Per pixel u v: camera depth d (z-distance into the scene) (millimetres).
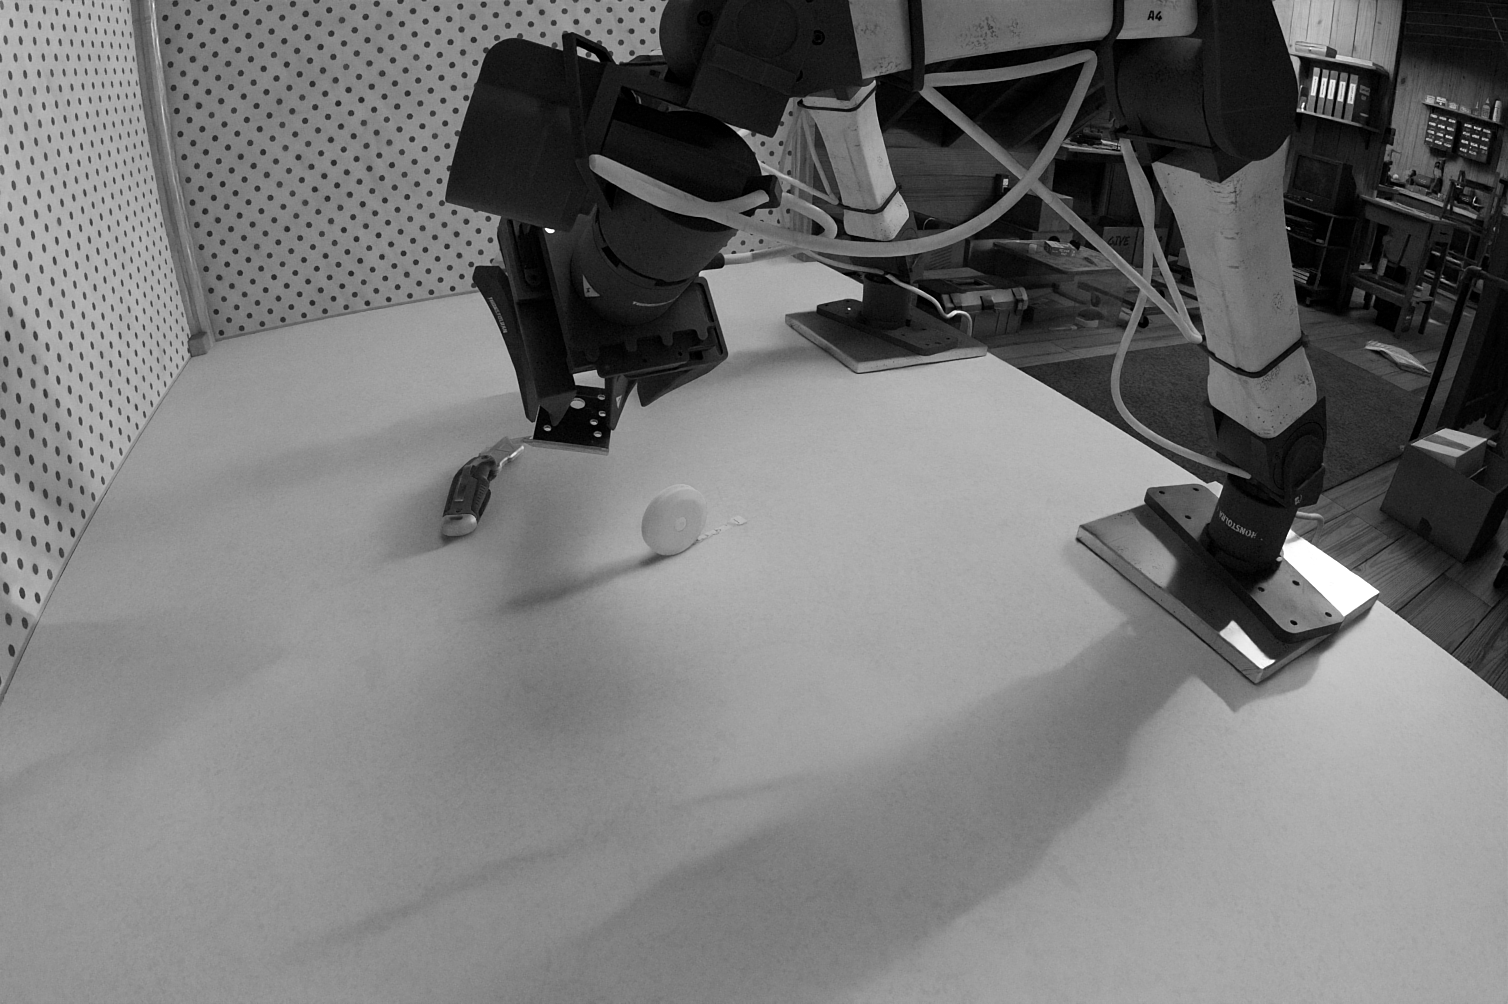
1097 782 392
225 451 717
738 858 358
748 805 386
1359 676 447
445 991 288
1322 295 4052
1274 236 368
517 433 745
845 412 791
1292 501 468
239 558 557
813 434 747
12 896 278
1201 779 387
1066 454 722
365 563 558
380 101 968
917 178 3670
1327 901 307
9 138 460
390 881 334
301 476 672
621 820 376
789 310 1079
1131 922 316
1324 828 346
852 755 415
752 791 394
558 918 325
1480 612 1557
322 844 347
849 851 361
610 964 307
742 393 828
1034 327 3303
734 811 383
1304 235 3982
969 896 337
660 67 529
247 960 284
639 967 306
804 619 515
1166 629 501
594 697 450
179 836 336
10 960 247
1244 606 498
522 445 724
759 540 594
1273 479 461
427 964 298
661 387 452
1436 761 373
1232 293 390
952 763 409
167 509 618
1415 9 3926
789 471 685
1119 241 4310
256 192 953
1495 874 294
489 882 339
